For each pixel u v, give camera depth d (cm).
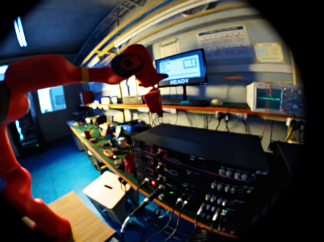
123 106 113.8
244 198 17.7
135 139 40.6
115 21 127.3
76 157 191.6
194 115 96.4
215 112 53.3
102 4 112.2
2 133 16.9
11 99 15.9
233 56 58.7
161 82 93.6
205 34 66.3
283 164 13.5
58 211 36.8
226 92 70.8
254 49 45.5
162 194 38.9
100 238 26.3
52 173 136.1
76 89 317.5
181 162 28.8
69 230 26.7
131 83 144.4
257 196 20.2
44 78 20.3
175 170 31.8
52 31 144.0
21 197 15.3
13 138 155.7
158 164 36.4
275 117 30.6
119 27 74.2
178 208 33.2
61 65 22.6
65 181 122.5
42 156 187.1
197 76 70.2
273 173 16.7
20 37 106.3
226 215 21.6
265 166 14.5
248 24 39.6
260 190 20.5
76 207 42.5
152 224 67.2
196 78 71.1
